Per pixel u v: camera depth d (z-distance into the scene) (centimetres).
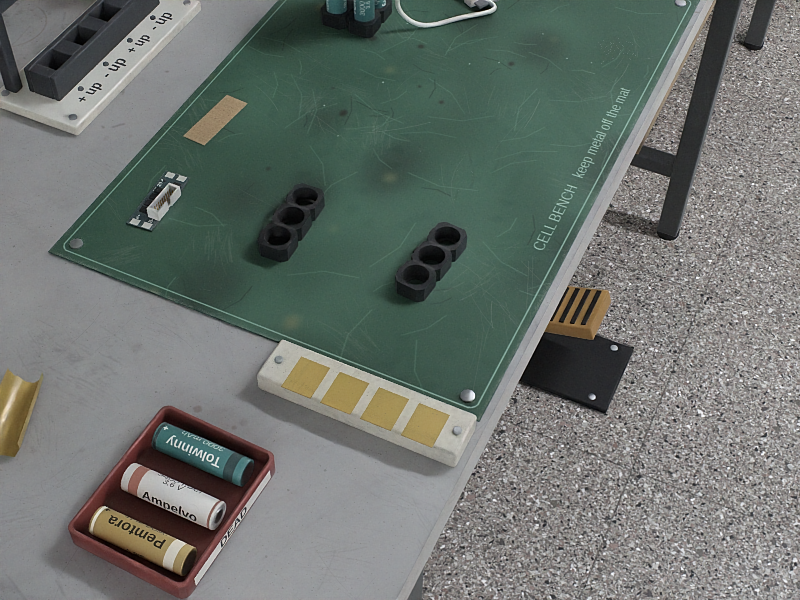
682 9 107.8
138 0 102.6
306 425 78.0
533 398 190.5
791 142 231.0
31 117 96.9
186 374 80.6
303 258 87.4
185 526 72.7
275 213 88.5
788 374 194.3
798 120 235.2
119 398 79.2
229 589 70.4
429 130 96.7
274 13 106.6
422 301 84.8
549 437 185.6
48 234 88.9
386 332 82.9
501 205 91.2
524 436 185.7
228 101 98.6
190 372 80.7
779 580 170.2
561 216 90.5
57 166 93.7
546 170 93.8
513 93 99.8
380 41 104.2
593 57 103.1
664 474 181.5
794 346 198.1
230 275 86.2
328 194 91.7
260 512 73.8
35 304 84.4
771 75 244.2
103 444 76.9
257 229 89.2
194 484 74.7
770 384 192.9
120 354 81.6
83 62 98.3
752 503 178.4
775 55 248.5
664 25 106.2
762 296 205.2
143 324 83.4
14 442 76.7
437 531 75.0
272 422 78.2
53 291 85.3
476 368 81.0
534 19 106.5
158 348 82.0
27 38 104.1
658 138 231.2
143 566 69.3
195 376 80.5
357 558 71.8
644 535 174.7
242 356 81.7
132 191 91.6
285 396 79.0
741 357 196.4
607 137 96.4
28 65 96.4
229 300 84.6
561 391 189.9
